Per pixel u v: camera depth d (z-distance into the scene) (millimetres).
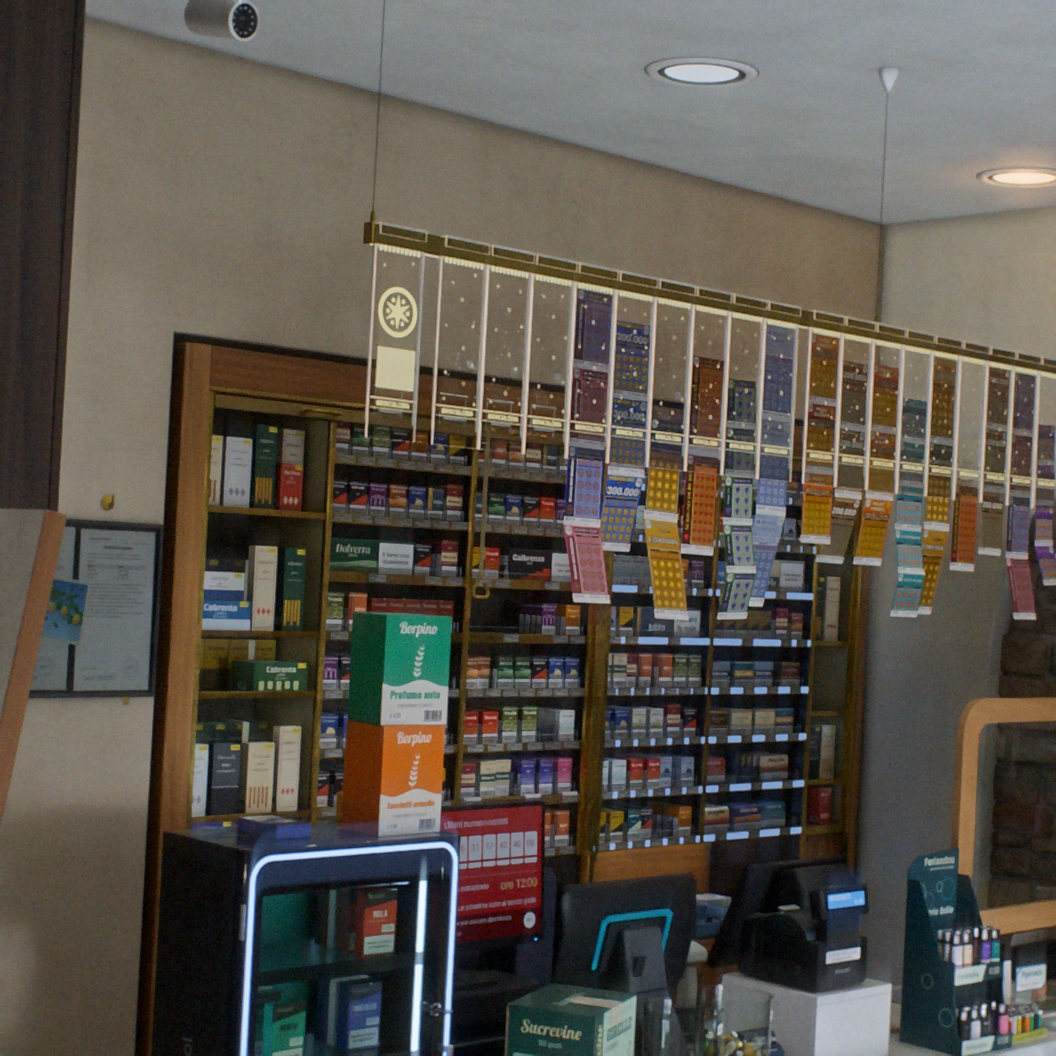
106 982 4432
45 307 3169
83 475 4358
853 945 3727
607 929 3679
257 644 4902
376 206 4908
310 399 4758
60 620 4320
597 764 5478
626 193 5522
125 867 4458
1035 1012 4005
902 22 4052
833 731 6306
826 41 4224
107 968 4433
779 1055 3585
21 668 2359
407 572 5056
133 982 4481
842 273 6202
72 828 4362
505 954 3547
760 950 3751
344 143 4834
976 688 6023
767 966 3737
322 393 4785
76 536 4343
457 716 5166
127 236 4420
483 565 5233
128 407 4433
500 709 5303
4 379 3123
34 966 4306
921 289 6237
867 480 4402
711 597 5834
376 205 4908
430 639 2917
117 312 4407
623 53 4408
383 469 5228
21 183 3134
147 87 4445
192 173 4533
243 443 4705
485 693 5219
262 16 4257
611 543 3887
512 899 3461
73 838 4365
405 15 4191
